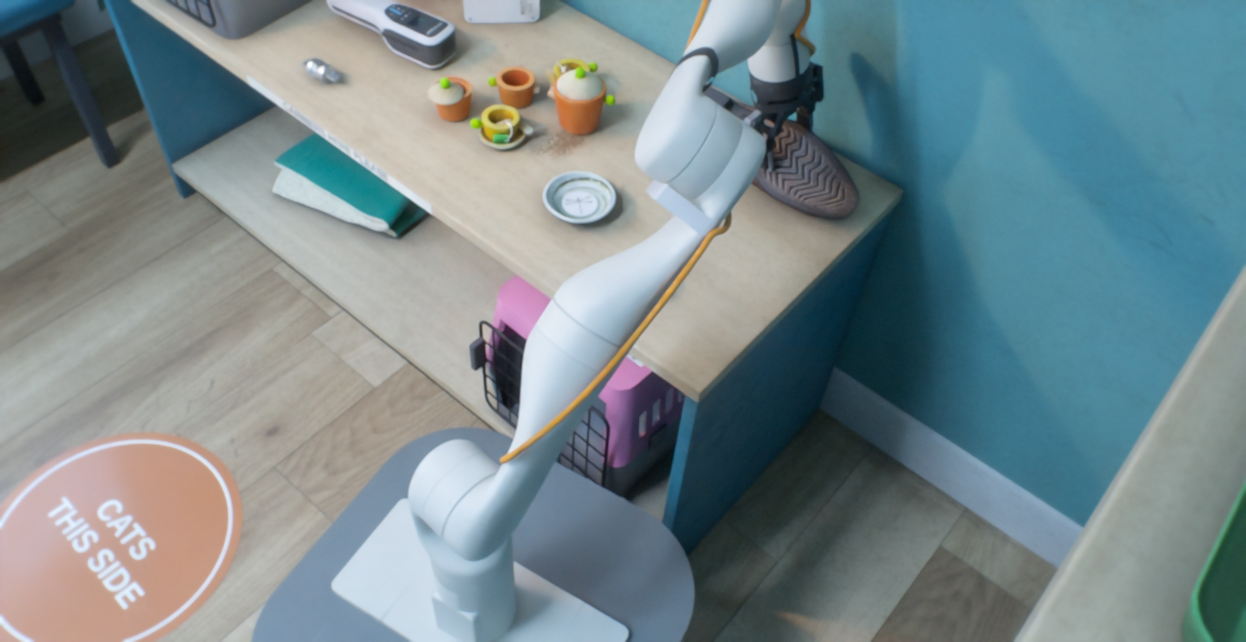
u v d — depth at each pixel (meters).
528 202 1.355
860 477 1.752
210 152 2.055
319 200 1.936
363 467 1.717
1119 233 1.238
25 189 2.101
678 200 0.937
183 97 1.963
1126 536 0.491
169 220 2.064
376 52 1.549
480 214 1.336
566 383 0.955
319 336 1.892
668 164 0.916
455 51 1.540
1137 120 1.141
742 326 1.234
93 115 2.051
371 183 1.934
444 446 1.015
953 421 1.633
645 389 1.408
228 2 1.493
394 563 1.280
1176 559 0.484
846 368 1.736
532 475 0.983
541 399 0.958
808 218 1.361
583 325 0.944
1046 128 1.222
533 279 1.277
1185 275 1.211
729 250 1.316
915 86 1.313
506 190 1.368
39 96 2.263
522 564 1.299
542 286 1.272
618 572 1.298
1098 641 0.456
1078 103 1.176
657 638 1.244
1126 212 1.215
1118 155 1.180
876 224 1.390
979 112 1.271
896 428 1.730
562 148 1.428
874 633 1.572
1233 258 1.159
